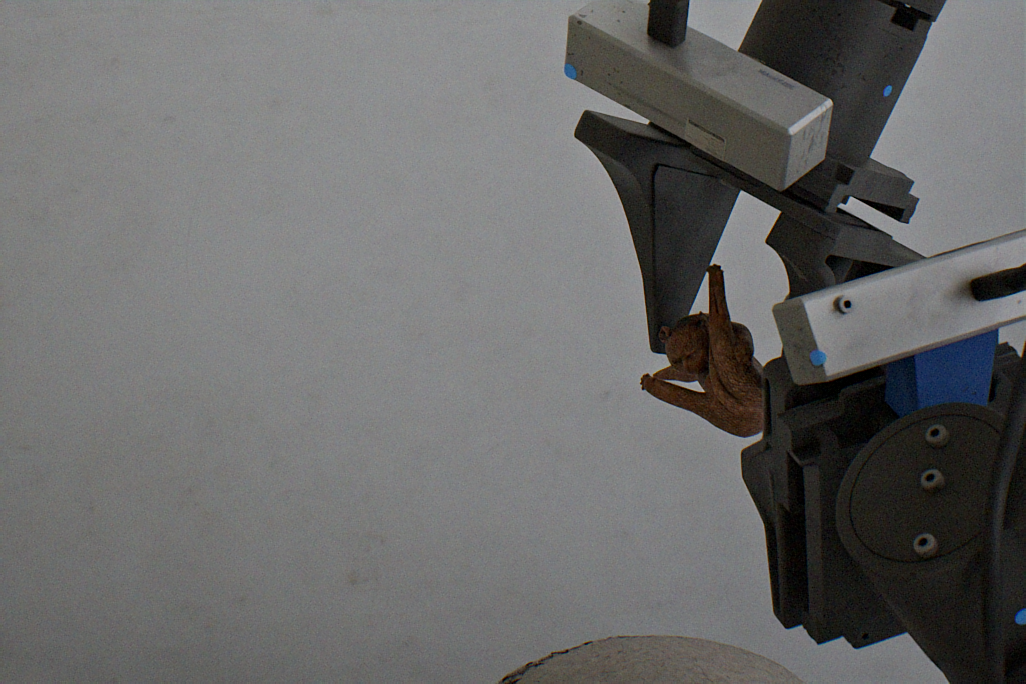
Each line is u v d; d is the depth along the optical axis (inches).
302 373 53.74
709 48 37.63
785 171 36.63
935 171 57.10
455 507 51.79
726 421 41.47
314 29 59.54
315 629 50.11
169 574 50.83
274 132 57.67
